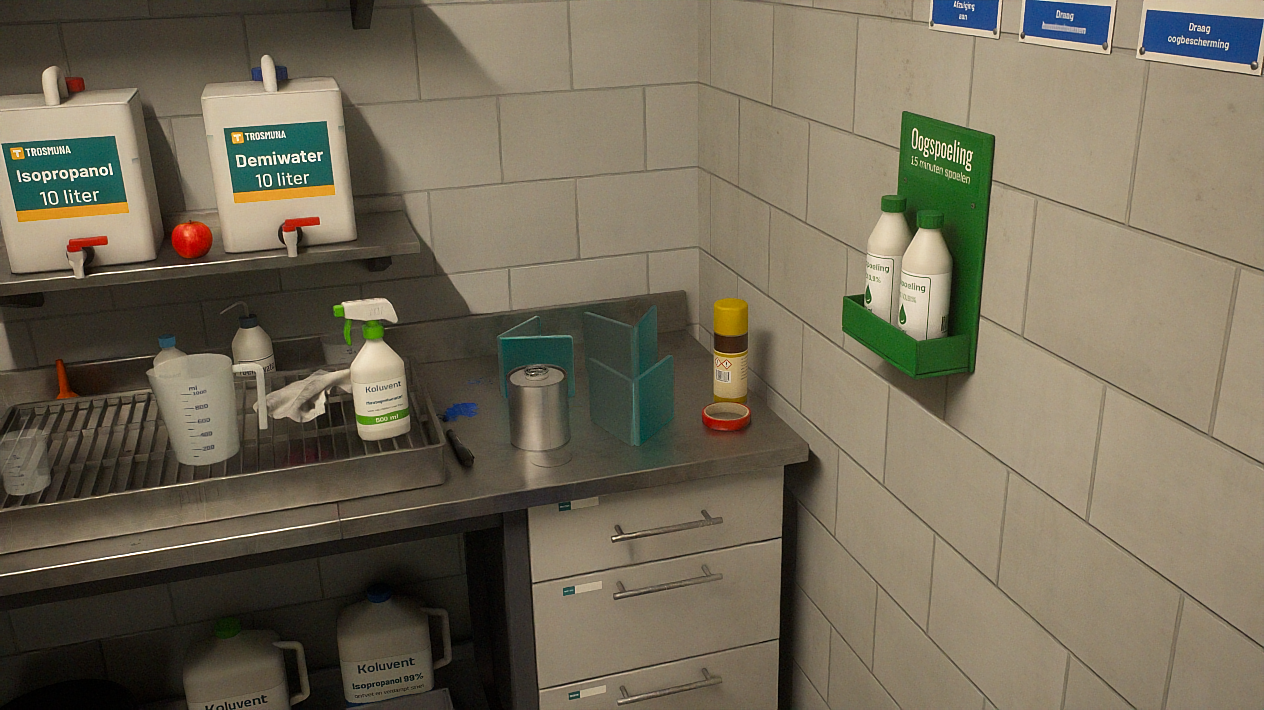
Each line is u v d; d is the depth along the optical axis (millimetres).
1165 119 1129
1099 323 1262
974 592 1585
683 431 2025
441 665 2434
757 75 2080
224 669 2202
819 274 1934
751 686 2156
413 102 2220
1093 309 1269
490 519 1879
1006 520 1487
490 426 2066
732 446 1963
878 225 1577
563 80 2295
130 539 1708
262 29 2095
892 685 1865
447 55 2210
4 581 1625
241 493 1751
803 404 2068
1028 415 1411
